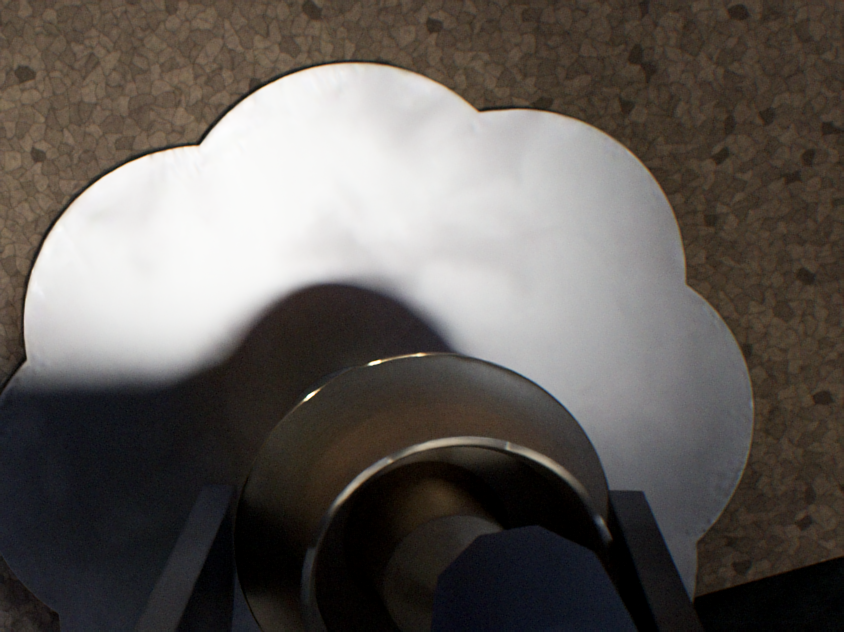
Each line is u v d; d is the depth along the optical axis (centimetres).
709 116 28.8
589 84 28.7
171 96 28.8
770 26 28.5
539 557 6.5
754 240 29.3
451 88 28.7
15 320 29.6
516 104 28.8
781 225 29.3
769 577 31.1
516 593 6.2
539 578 6.3
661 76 28.7
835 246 29.3
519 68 28.7
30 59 28.6
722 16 28.5
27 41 28.6
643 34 28.6
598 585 6.4
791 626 31.3
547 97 28.8
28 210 29.2
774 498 30.3
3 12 28.5
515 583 6.3
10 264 29.4
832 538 30.5
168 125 28.9
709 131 28.9
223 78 28.7
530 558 6.5
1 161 29.0
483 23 28.5
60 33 28.5
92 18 28.5
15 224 29.2
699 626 19.0
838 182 29.1
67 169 29.0
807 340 29.7
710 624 31.3
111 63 28.6
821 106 28.8
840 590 31.2
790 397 29.9
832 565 31.1
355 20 28.5
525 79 28.7
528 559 6.5
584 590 6.3
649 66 28.7
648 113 28.8
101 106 28.8
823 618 31.3
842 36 28.6
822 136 28.9
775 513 30.4
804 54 28.6
